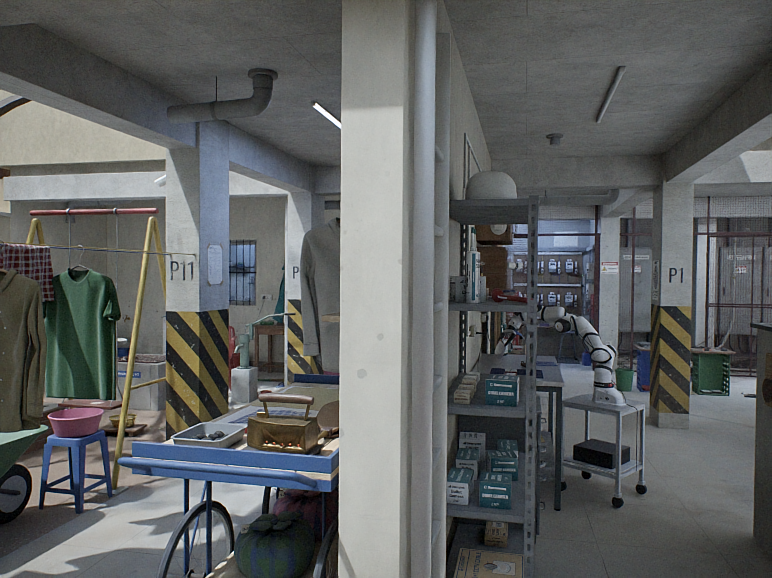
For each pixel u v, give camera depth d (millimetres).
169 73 3662
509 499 2466
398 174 1839
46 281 3290
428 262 1926
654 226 6206
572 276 11039
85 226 9185
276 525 2334
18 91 3053
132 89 3675
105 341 3233
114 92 3516
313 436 2084
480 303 2496
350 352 1885
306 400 2054
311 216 6681
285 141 5516
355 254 1875
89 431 3799
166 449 2038
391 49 1836
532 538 2387
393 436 1859
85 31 3034
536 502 3332
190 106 3706
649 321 10379
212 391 4607
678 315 5848
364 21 1853
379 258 1857
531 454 2382
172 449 2033
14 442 3246
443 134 2279
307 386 3401
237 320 9166
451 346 3107
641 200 7211
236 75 3689
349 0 1863
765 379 3132
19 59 2856
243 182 6977
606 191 8591
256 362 8532
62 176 7528
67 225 8824
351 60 1865
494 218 2925
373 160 1856
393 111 1838
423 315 1933
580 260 11002
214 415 4641
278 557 2234
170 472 2036
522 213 2680
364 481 1883
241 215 9117
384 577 1874
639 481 4094
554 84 3812
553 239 11131
